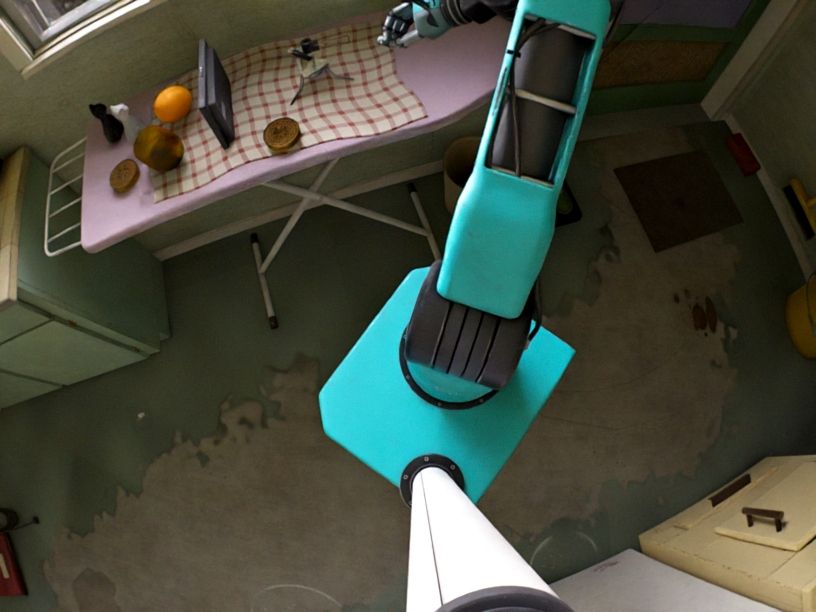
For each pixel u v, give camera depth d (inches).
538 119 14.21
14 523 54.66
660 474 56.82
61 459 58.38
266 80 33.28
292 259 66.26
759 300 63.19
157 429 59.93
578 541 54.92
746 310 62.79
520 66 14.01
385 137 31.58
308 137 31.50
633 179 68.81
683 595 33.58
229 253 66.80
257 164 31.07
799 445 56.18
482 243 15.79
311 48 29.52
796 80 50.37
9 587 48.19
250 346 63.00
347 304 64.31
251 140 31.64
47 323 37.56
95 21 26.07
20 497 56.21
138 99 33.69
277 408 60.69
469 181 15.64
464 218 15.59
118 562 54.18
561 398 60.29
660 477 56.69
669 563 44.83
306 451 59.14
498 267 16.09
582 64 14.62
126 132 30.75
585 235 66.46
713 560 35.39
